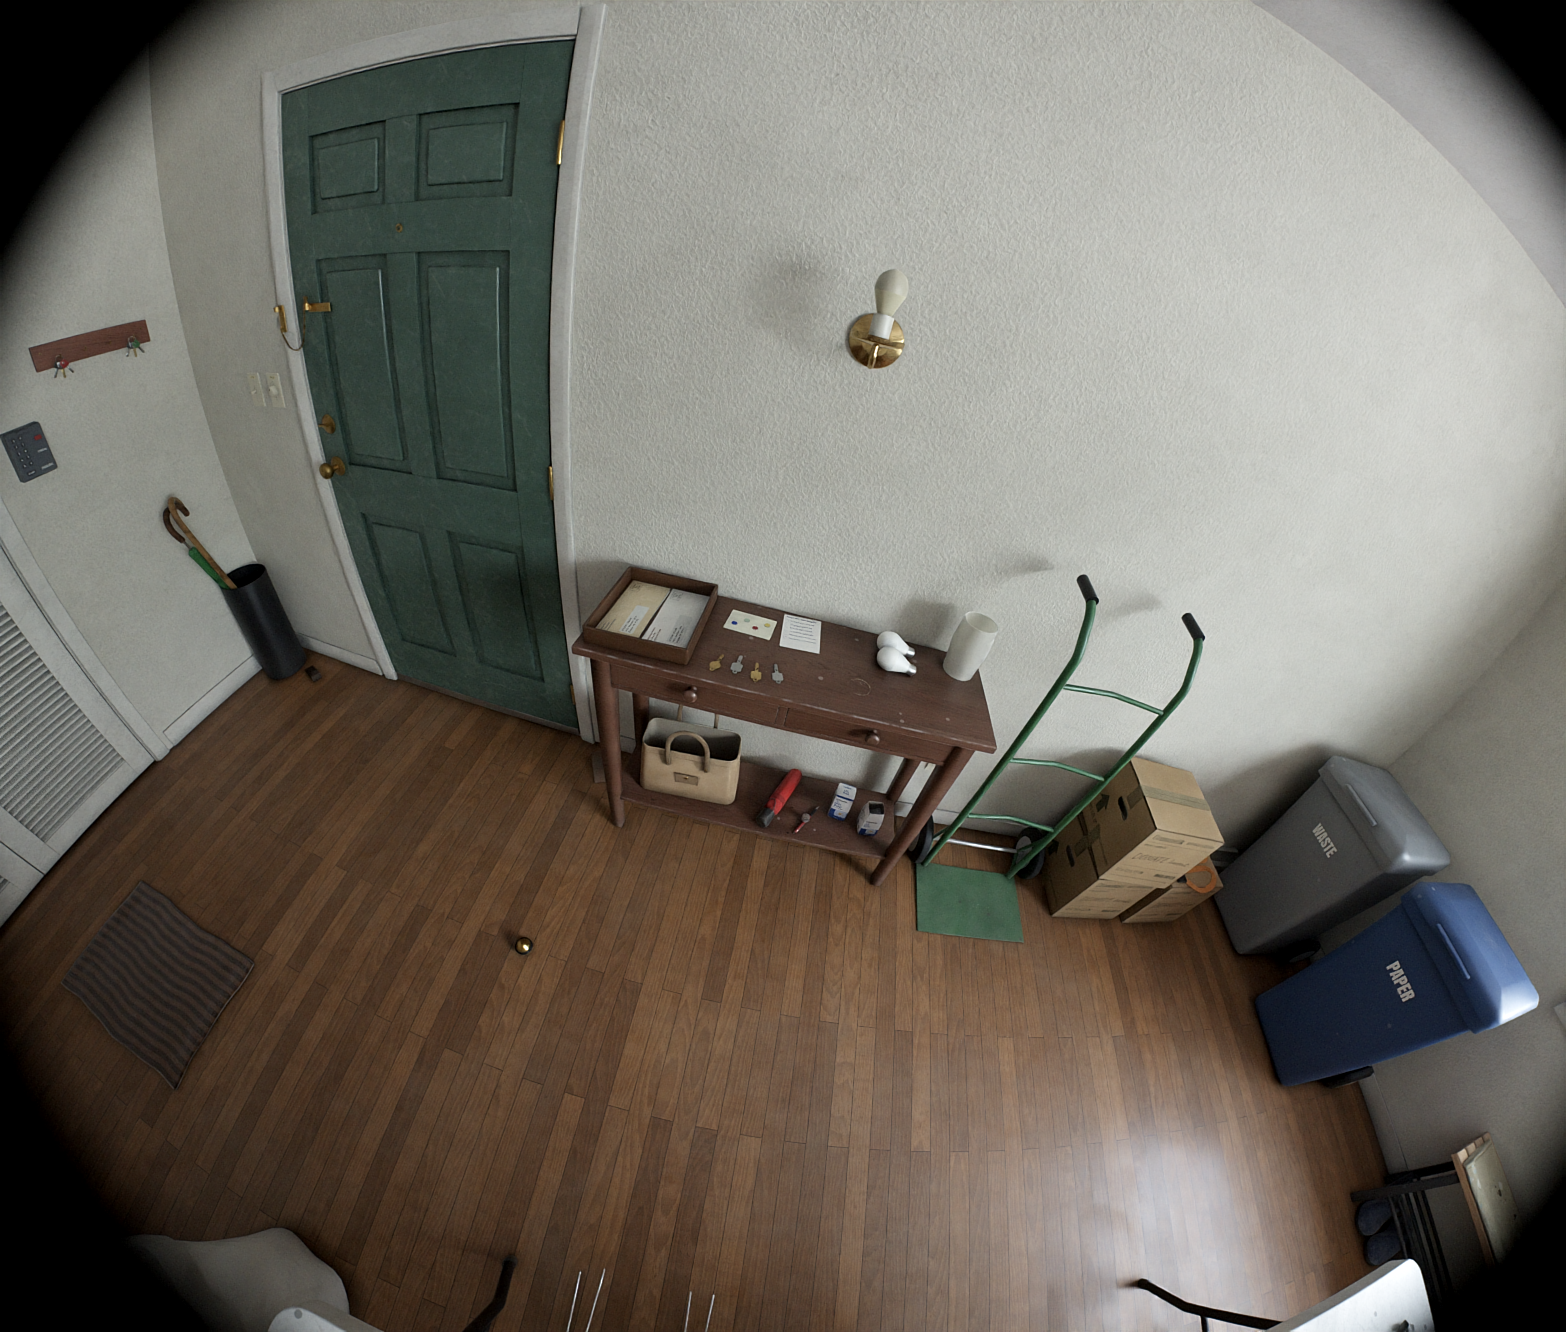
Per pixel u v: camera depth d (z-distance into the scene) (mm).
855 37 532
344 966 929
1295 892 1344
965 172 670
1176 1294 628
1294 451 863
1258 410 832
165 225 600
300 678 1562
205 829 994
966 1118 1036
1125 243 697
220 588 1216
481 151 660
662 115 636
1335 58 348
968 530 1127
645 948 1255
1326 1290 529
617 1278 615
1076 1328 594
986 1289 686
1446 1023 658
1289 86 419
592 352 943
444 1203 623
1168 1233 766
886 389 952
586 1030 1040
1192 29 411
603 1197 746
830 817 1558
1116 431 931
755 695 1045
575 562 1288
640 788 1475
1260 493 943
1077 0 429
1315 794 1370
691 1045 1081
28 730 573
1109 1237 775
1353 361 704
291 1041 733
